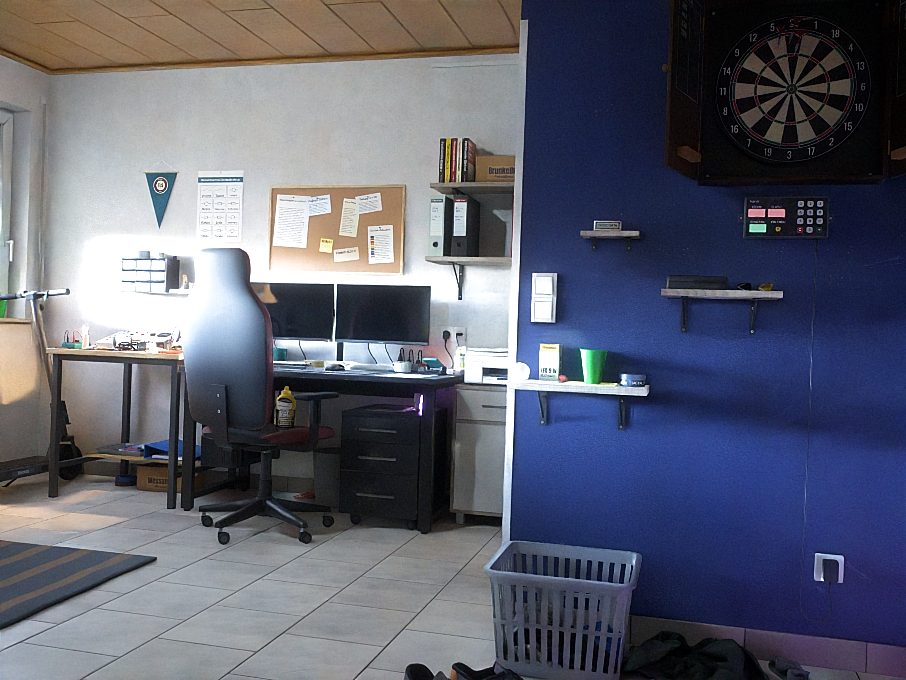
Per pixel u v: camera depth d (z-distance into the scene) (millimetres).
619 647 2589
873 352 2632
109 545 3789
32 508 4459
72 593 3074
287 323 4949
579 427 2856
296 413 5120
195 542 3892
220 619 2899
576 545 2858
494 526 4420
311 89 5102
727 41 2731
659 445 2791
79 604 3000
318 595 3193
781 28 2513
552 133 2882
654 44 2799
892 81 2523
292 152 5132
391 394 4766
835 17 2651
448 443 4885
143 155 5386
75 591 3098
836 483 2657
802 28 2639
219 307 3818
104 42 4931
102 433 5455
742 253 2729
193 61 5233
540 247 2891
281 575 3430
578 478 2857
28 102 5390
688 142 2583
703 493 2756
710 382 2752
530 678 2497
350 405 5034
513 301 2911
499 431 4371
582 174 2856
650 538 2797
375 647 2695
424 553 3841
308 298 4916
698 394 2761
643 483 2804
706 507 2754
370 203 4996
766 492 2708
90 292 5480
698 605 2759
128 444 5286
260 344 3748
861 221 2642
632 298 2814
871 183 2612
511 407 2912
